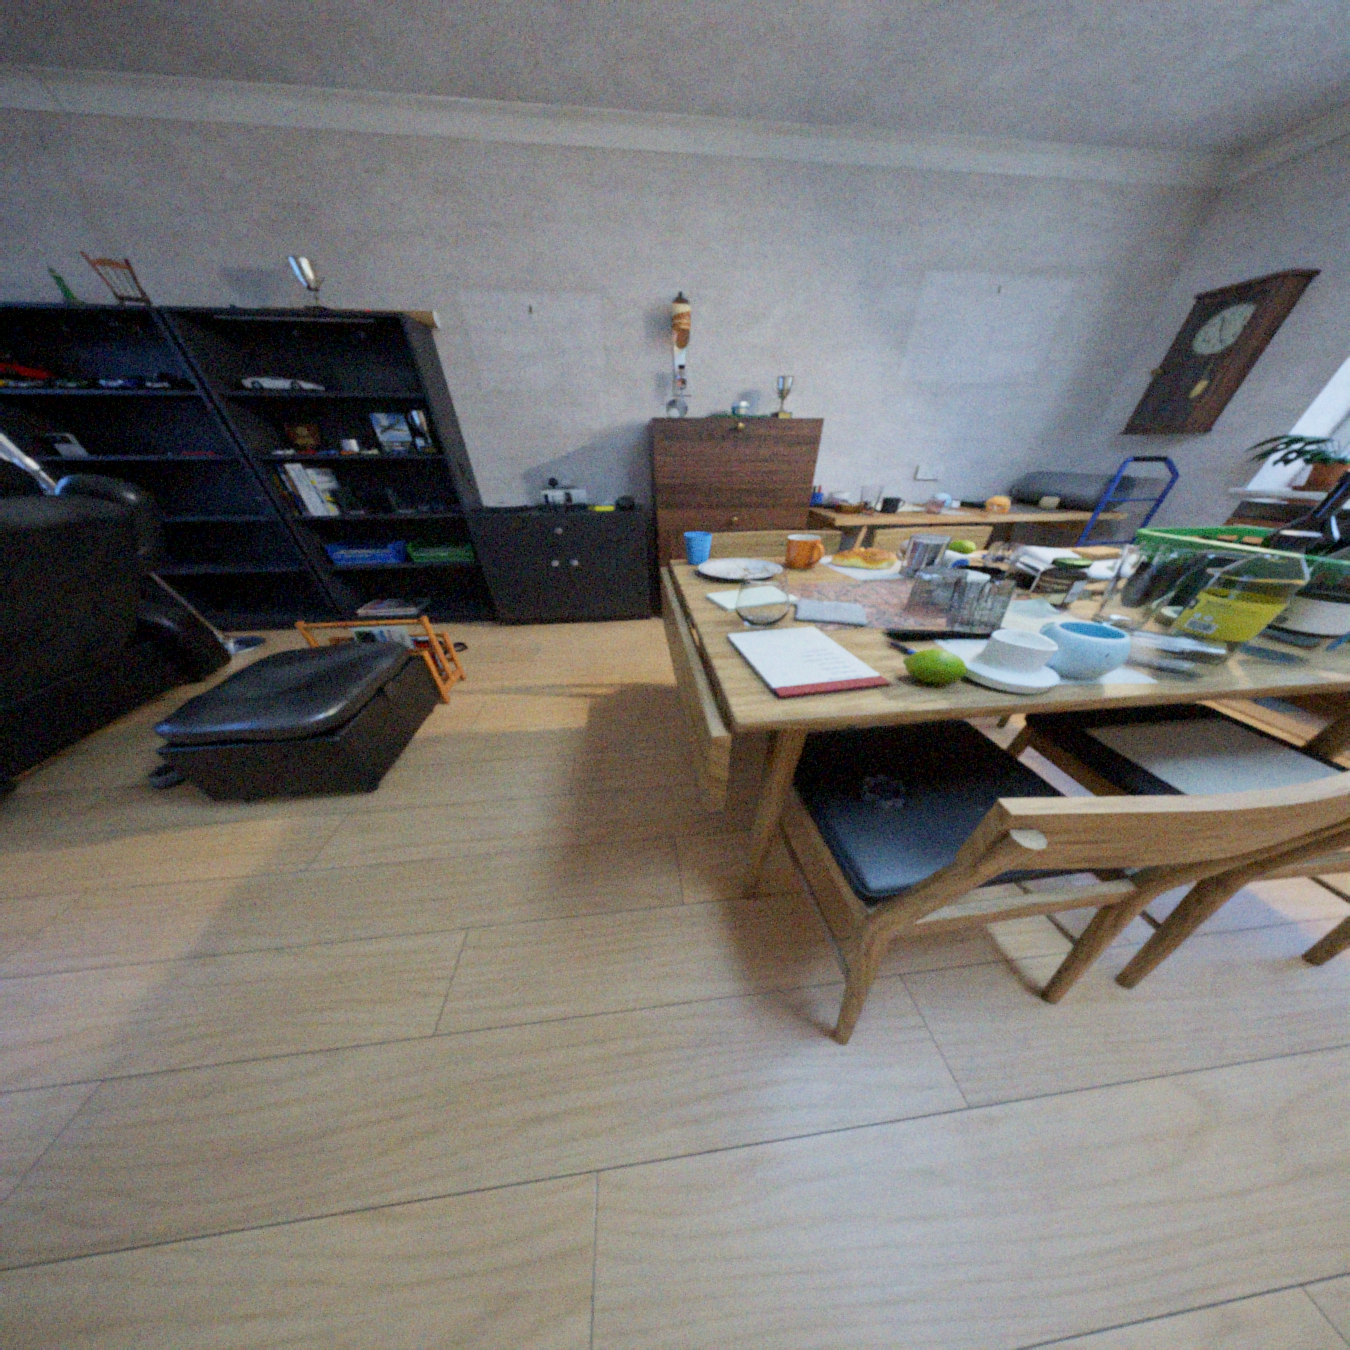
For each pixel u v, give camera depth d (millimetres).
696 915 906
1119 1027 728
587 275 1786
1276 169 1685
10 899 943
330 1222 547
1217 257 1869
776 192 1696
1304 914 904
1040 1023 734
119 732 1504
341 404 1952
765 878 984
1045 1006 756
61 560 1224
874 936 539
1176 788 716
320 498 1994
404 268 1714
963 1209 554
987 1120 628
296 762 1094
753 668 602
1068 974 712
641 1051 701
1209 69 1332
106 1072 679
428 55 1277
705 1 1126
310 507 2016
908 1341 472
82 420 1886
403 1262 519
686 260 1790
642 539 2132
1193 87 1399
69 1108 642
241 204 1565
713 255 1790
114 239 1584
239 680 1195
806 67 1321
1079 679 571
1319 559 669
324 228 1624
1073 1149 602
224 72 1332
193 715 1032
